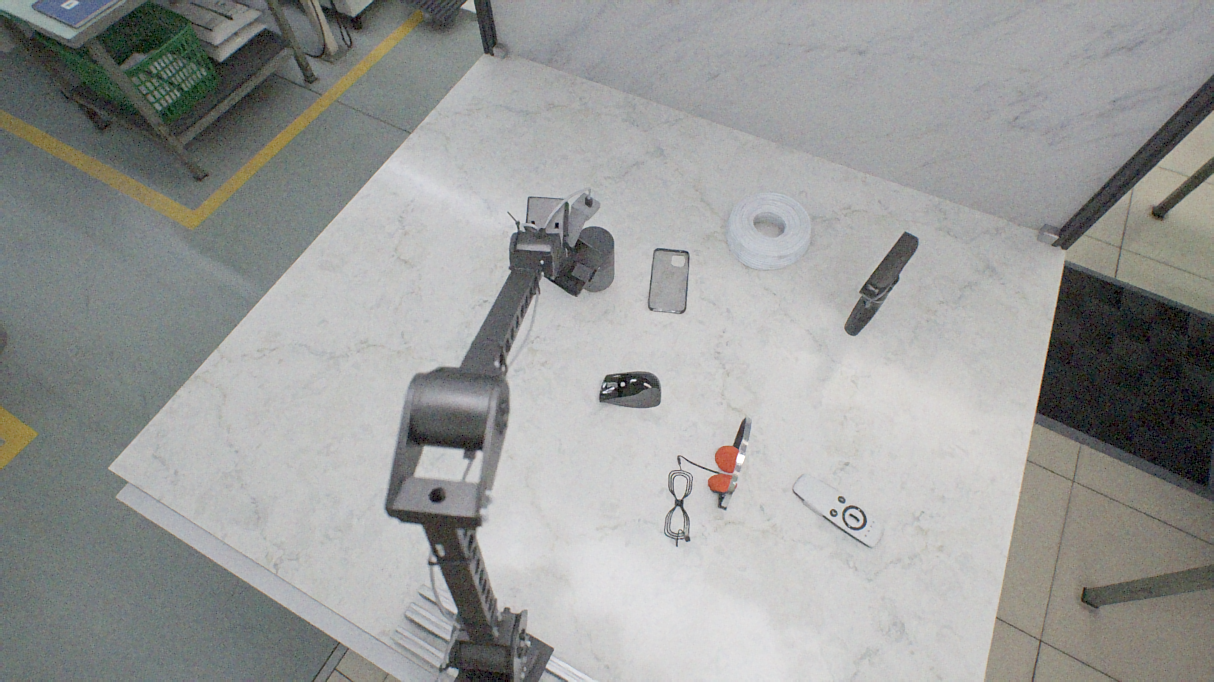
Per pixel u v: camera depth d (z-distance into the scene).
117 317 2.259
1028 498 1.887
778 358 1.201
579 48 1.526
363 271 1.317
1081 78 1.066
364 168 2.592
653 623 0.980
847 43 1.206
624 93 1.569
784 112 1.398
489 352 0.656
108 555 1.854
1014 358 1.192
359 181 2.558
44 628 1.761
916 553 1.023
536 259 0.870
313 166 2.603
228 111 2.774
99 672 1.705
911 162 1.348
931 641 0.961
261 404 1.173
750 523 1.051
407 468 0.563
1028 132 1.180
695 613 0.986
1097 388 2.045
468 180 1.436
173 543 1.868
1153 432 1.973
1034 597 1.754
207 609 1.777
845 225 1.354
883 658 0.950
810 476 1.067
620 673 0.947
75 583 1.818
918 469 1.091
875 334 1.222
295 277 1.313
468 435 0.560
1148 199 2.439
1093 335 2.140
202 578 1.818
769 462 1.102
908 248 1.045
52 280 2.344
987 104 1.174
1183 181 2.480
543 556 1.032
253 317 1.267
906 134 1.301
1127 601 1.628
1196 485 1.887
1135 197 2.445
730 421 1.140
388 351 1.223
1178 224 2.377
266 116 2.754
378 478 1.100
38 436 2.042
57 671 1.708
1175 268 2.281
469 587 0.647
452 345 1.227
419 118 2.731
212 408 1.171
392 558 1.034
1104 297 2.216
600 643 0.967
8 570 1.839
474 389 0.567
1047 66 1.075
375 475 1.103
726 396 1.164
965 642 0.959
